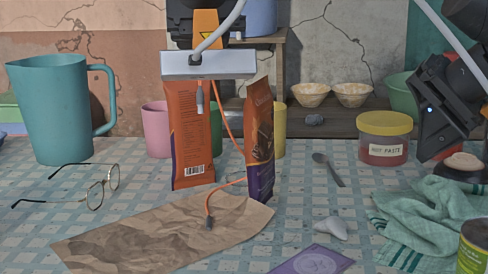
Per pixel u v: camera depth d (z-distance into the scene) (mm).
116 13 2346
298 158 1013
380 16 2220
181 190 900
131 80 2435
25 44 2438
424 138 698
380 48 2263
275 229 770
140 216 813
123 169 991
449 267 649
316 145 1073
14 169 1007
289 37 2292
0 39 2444
